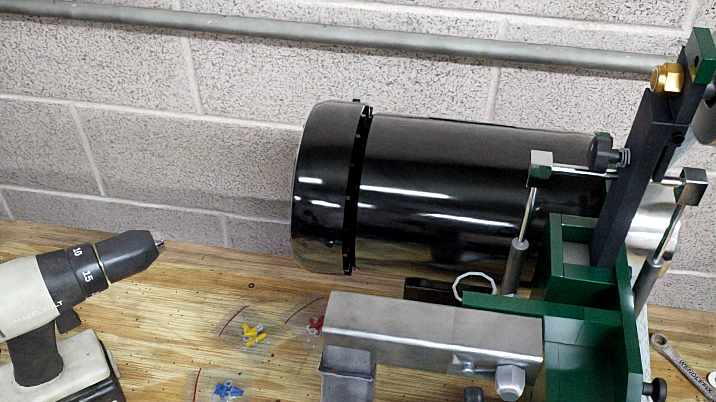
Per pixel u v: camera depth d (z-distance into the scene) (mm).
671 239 622
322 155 624
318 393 771
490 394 770
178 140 1045
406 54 870
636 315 605
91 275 629
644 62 789
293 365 796
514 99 890
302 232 634
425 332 486
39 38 950
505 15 812
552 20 807
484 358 479
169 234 1213
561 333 509
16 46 967
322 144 628
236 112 985
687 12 770
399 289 873
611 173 503
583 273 529
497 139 637
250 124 999
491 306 503
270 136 1008
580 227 562
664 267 638
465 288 728
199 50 919
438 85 895
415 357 493
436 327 489
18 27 943
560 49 801
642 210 626
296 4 846
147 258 657
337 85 922
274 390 774
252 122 998
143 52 937
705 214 973
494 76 874
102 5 869
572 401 485
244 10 864
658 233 623
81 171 1134
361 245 641
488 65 861
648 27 793
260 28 843
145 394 770
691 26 782
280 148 1021
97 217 1213
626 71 800
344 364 504
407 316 496
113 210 1191
